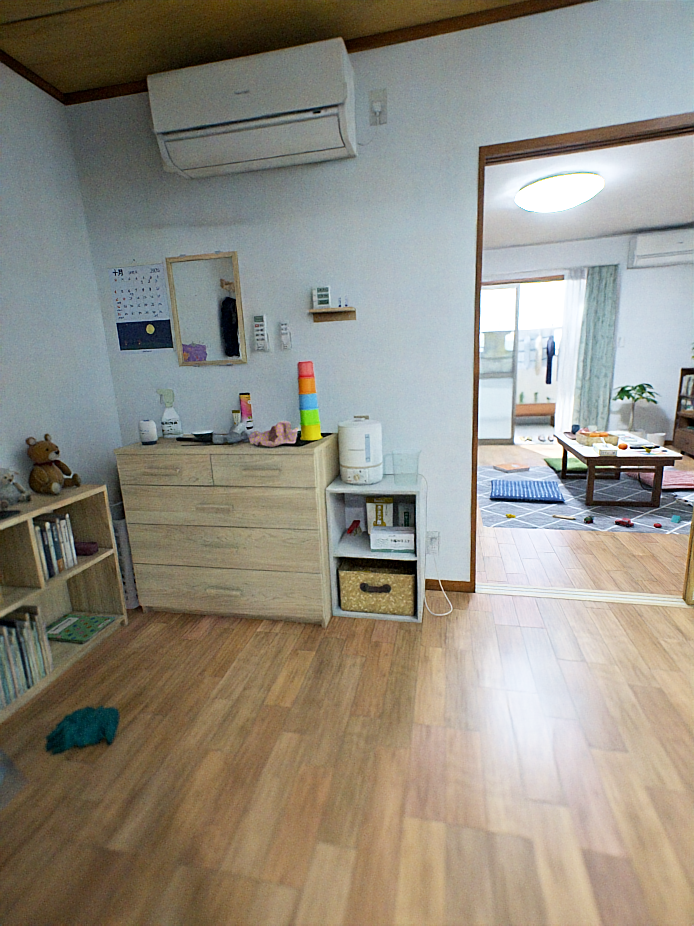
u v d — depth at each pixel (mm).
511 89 1825
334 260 2106
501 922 988
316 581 2000
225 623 2143
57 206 2158
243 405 2263
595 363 5481
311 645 1945
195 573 2126
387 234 2034
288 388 2289
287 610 2064
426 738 1449
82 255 2297
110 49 1901
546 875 1070
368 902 1030
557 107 1806
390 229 2027
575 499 3702
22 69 1979
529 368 7559
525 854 1113
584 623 2023
